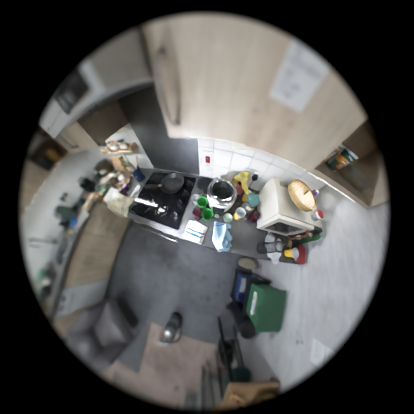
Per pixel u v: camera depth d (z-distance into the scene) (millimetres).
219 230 622
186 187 794
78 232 614
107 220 1034
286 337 336
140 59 69
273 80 83
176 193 770
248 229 648
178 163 777
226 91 127
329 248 334
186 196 757
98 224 894
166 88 135
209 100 152
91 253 795
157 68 82
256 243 604
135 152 731
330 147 117
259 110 140
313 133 121
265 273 946
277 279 721
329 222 369
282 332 388
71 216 641
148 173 896
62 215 539
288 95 92
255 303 600
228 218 680
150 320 933
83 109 77
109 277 1121
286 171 509
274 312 474
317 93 62
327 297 243
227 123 192
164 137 555
